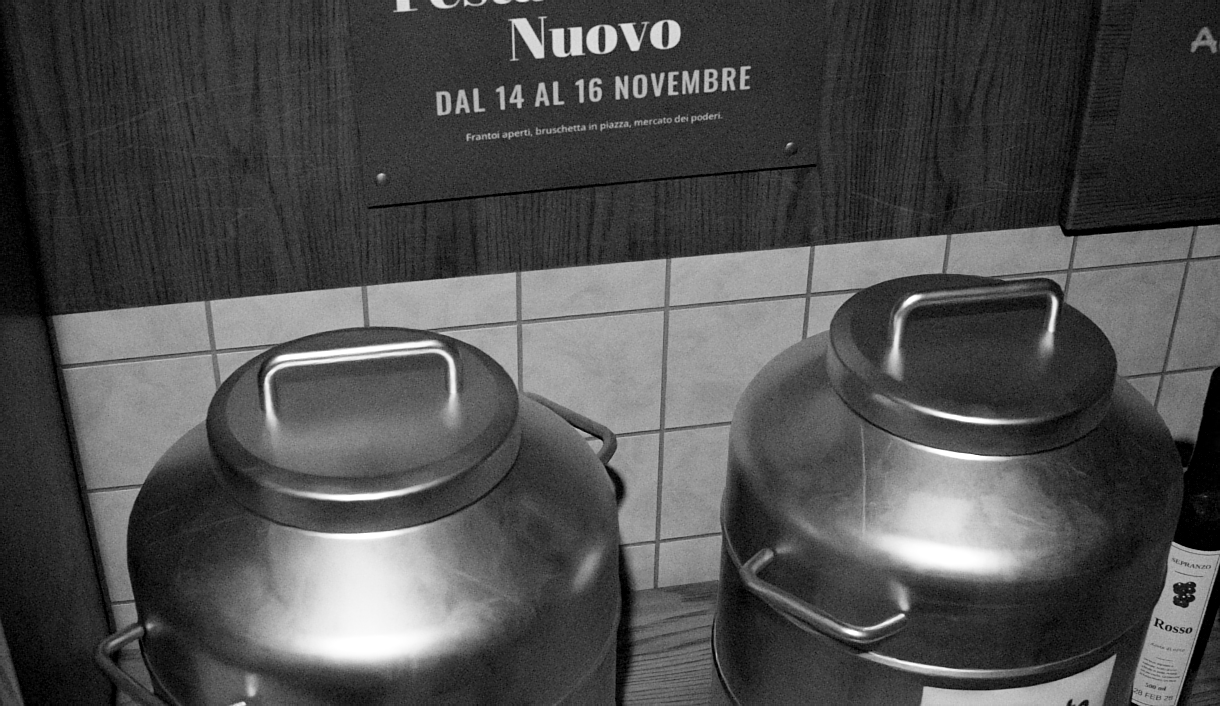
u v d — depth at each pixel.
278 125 0.960
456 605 0.784
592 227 1.042
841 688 0.898
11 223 0.900
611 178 1.021
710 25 0.980
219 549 0.802
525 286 1.055
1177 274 1.166
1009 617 0.840
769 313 1.107
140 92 0.929
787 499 0.882
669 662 1.145
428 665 0.772
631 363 1.105
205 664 0.789
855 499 0.861
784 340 1.122
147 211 0.970
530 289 1.057
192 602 0.791
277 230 0.996
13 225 0.906
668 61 0.987
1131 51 1.037
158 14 0.907
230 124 0.953
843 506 0.862
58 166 0.942
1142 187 1.097
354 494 0.777
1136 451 0.890
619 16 0.965
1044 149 1.083
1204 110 1.074
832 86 1.024
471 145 0.989
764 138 1.029
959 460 0.857
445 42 0.950
